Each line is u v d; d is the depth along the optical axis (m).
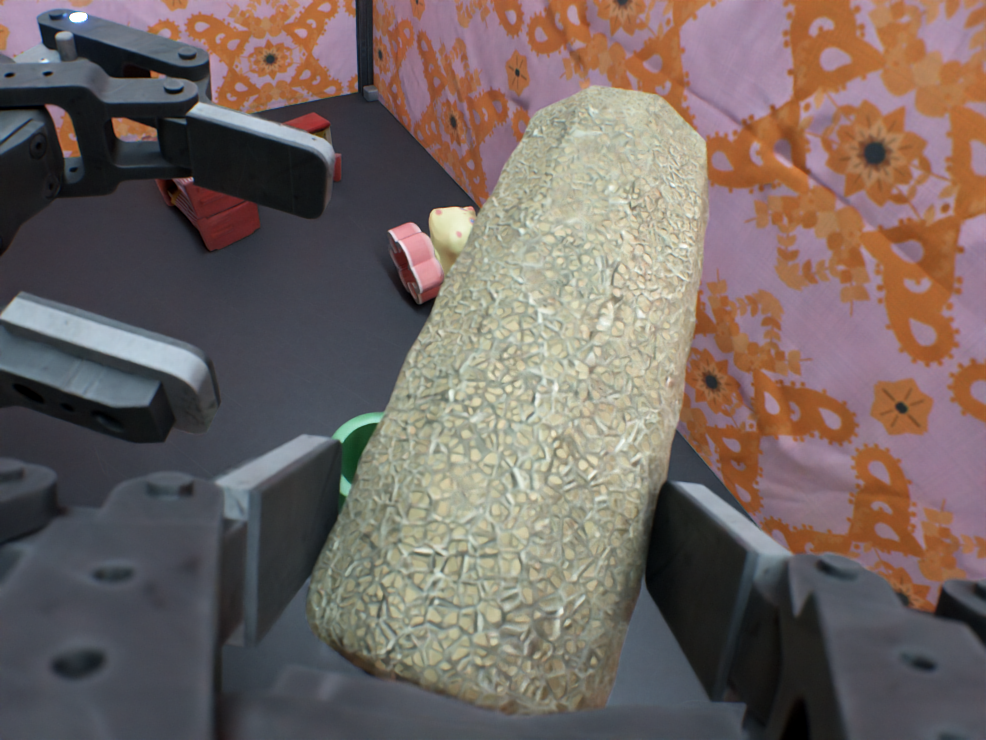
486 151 0.604
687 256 0.114
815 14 0.258
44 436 0.411
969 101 0.213
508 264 0.102
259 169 0.130
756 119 0.319
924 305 0.272
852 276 0.305
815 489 0.387
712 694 0.066
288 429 0.451
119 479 0.402
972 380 0.261
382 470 0.089
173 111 0.120
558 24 0.429
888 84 0.243
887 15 0.227
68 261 0.531
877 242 0.284
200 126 0.121
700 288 0.417
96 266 0.531
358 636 0.073
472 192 0.668
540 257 0.102
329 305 0.539
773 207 0.335
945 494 0.295
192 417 0.095
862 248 0.293
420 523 0.078
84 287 0.512
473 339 0.095
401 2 0.631
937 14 0.208
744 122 0.327
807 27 0.266
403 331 0.531
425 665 0.070
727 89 0.327
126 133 0.659
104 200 0.595
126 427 0.087
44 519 0.050
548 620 0.074
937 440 0.290
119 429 0.089
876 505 0.343
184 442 0.430
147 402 0.083
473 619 0.072
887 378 0.308
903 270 0.276
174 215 0.592
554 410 0.086
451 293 0.109
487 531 0.077
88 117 0.113
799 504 0.405
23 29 0.494
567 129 0.125
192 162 0.130
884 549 0.347
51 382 0.079
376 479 0.089
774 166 0.322
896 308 0.288
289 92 0.752
